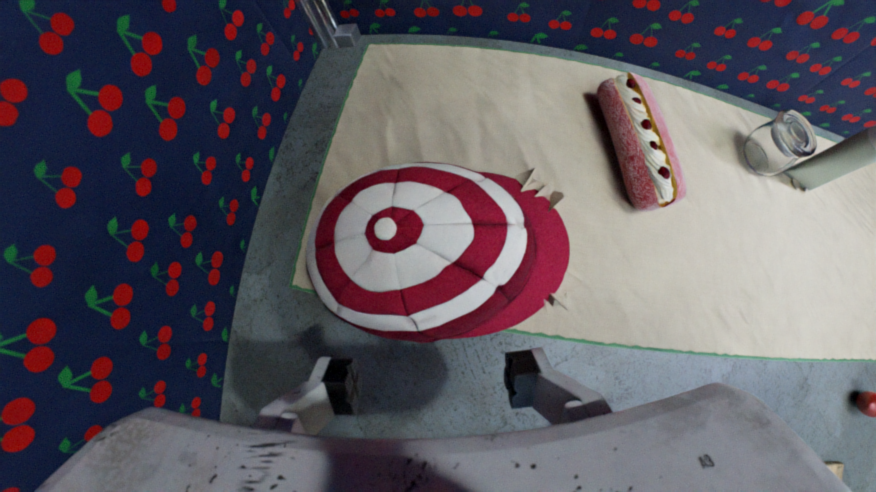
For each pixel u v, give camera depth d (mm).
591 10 306
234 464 55
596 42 352
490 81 376
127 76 161
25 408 105
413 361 306
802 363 243
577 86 364
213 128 267
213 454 57
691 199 314
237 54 270
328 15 374
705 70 324
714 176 317
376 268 219
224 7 231
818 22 189
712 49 289
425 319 234
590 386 280
